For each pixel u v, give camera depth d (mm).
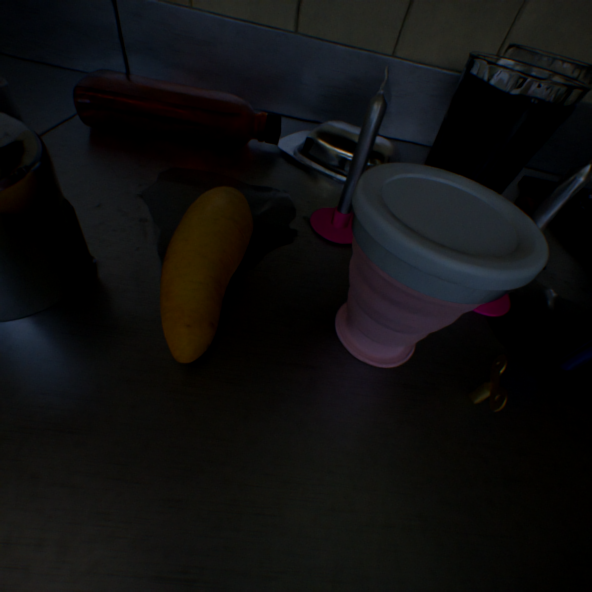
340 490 140
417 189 149
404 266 120
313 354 187
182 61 429
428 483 148
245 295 210
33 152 138
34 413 139
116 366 160
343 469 146
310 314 208
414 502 141
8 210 131
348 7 391
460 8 386
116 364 161
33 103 350
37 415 139
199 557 116
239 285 215
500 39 405
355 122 473
